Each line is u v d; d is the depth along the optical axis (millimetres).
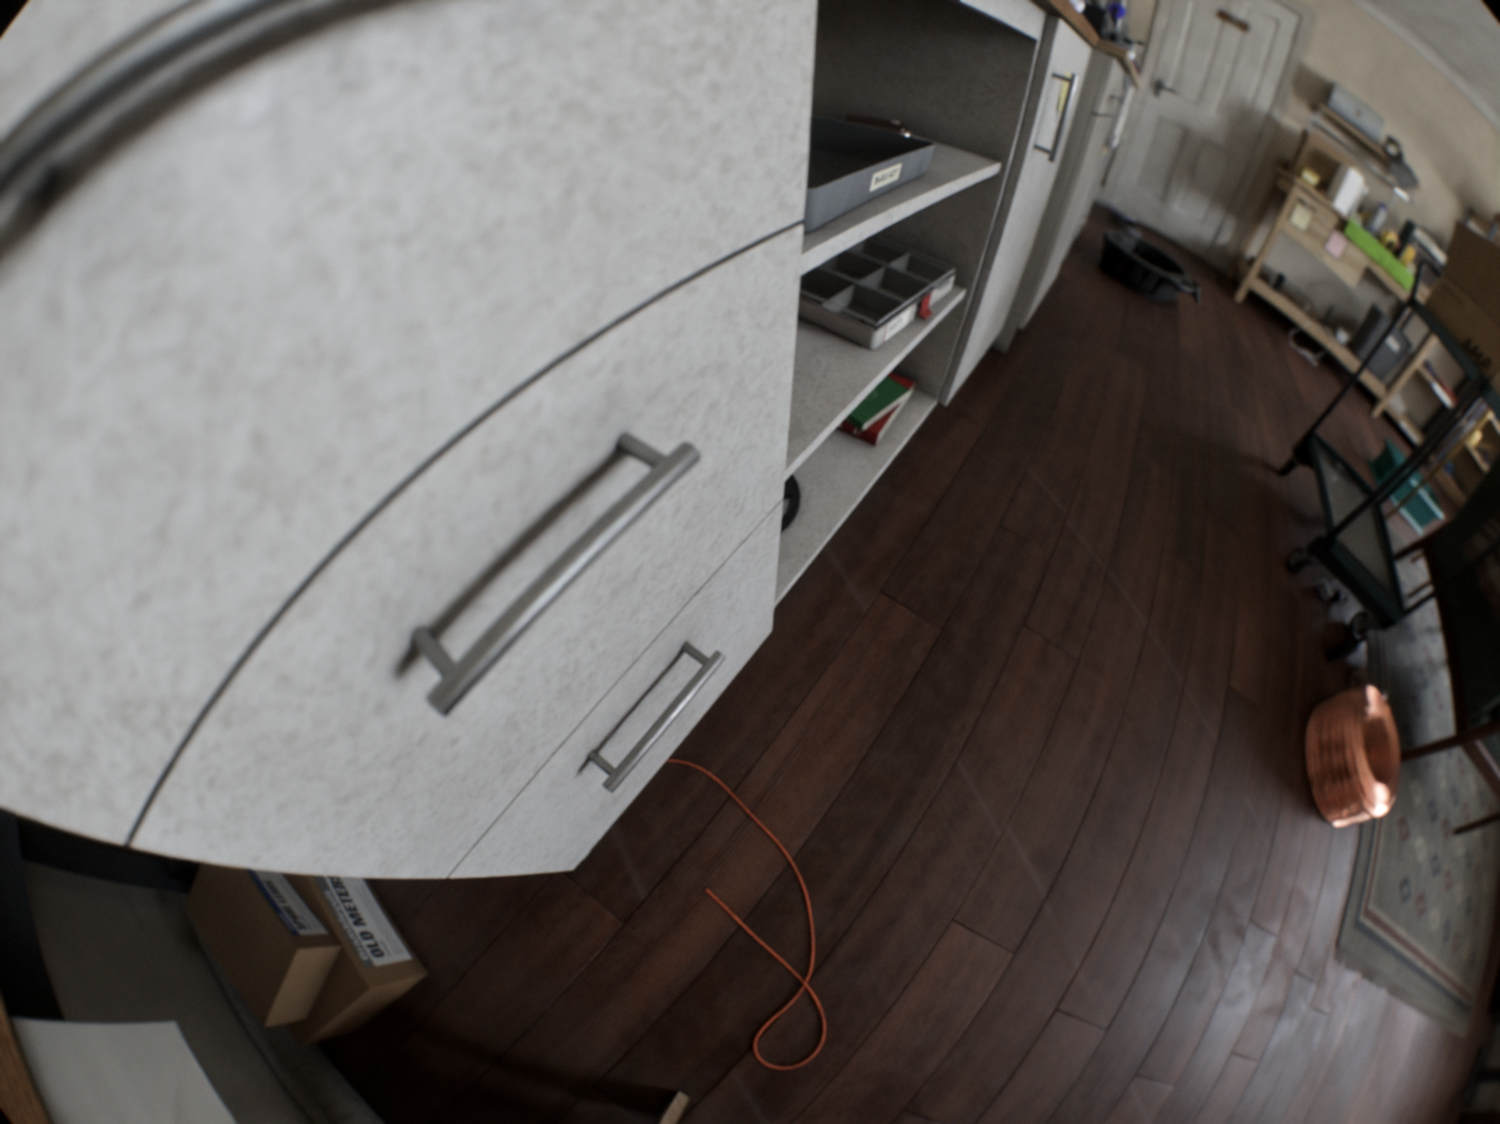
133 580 68
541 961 562
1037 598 867
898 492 985
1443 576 545
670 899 623
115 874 256
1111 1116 373
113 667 65
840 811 690
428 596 179
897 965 570
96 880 228
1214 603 858
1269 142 1213
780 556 781
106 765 63
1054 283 1540
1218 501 1013
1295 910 495
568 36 88
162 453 66
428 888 599
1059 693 774
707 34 118
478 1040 480
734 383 288
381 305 105
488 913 592
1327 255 1198
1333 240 1110
